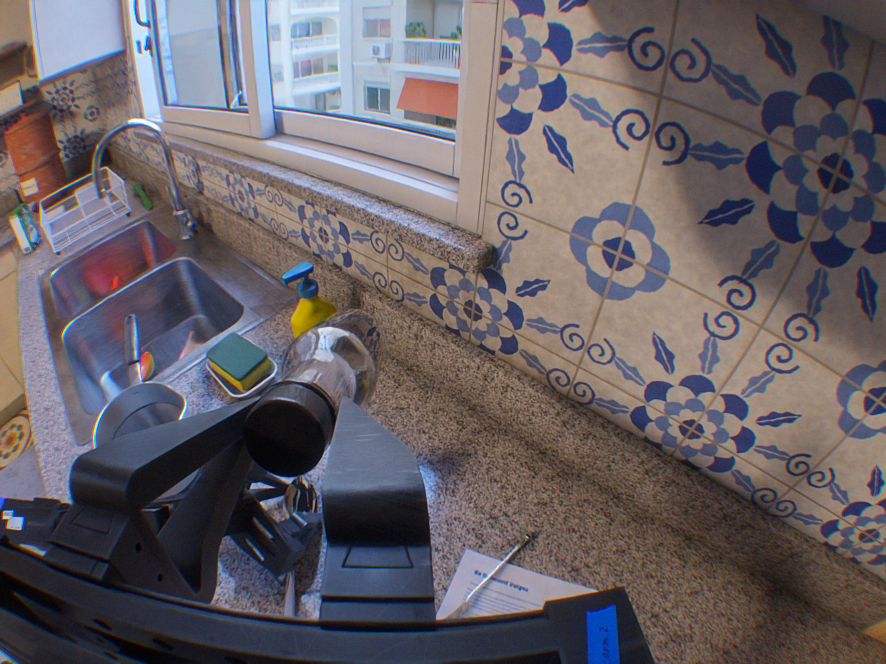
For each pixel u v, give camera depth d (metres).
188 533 0.094
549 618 0.056
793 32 0.154
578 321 0.424
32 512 0.223
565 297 0.420
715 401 0.355
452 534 0.453
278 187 0.601
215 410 0.117
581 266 0.387
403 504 0.070
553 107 0.315
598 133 0.304
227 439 0.111
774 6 0.152
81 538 0.056
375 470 0.079
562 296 0.422
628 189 0.315
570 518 0.469
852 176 0.178
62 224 1.083
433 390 0.617
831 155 0.183
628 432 0.449
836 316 0.233
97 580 0.050
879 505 0.244
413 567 0.065
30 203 1.162
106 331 0.774
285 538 0.351
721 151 0.244
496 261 0.455
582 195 0.346
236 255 0.875
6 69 0.906
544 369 0.494
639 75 0.253
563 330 0.444
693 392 0.369
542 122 0.330
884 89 0.125
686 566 0.409
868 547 0.263
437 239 0.447
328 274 0.662
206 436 0.099
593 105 0.292
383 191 0.517
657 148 0.278
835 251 0.213
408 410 0.588
